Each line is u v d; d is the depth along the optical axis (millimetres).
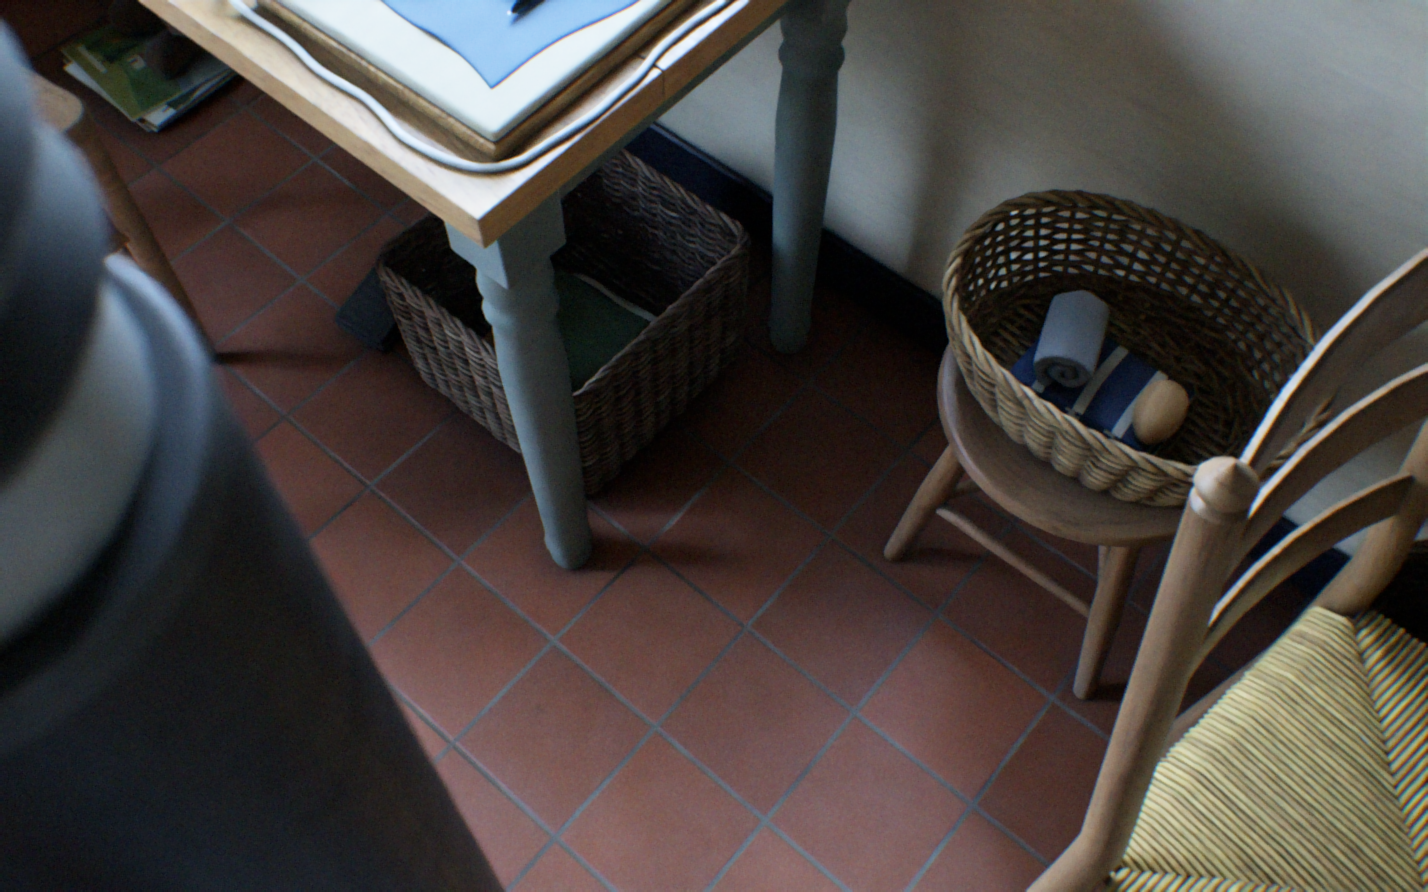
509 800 1482
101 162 1467
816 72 1364
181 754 120
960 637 1586
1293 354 1215
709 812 1475
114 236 1556
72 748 107
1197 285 1275
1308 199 1243
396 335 1805
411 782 184
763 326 1833
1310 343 1188
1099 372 1280
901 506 1682
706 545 1652
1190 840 1014
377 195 1962
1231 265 1235
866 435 1738
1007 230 1281
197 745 121
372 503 1684
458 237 1112
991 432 1269
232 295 1862
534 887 1432
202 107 2057
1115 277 1316
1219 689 1347
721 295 1629
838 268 1821
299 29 1035
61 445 95
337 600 155
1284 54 1160
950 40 1412
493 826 1467
